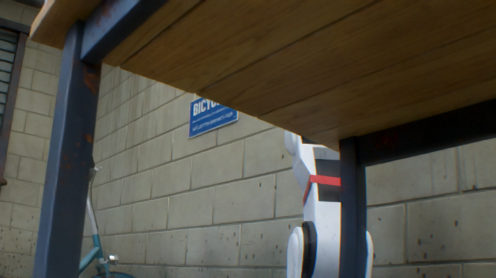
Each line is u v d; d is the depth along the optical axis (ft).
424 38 1.121
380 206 3.935
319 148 3.149
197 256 6.788
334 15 1.158
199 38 1.452
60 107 1.398
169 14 1.338
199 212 6.979
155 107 9.008
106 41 1.254
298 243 2.844
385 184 3.906
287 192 5.276
